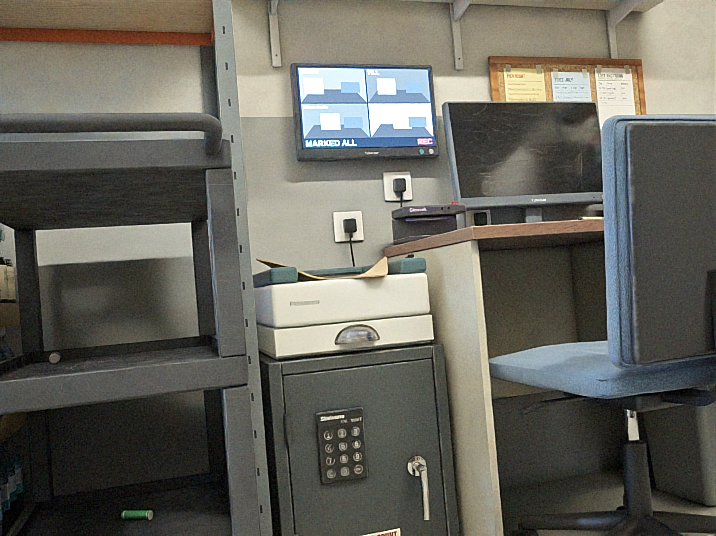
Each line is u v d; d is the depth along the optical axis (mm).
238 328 988
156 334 1729
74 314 1676
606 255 1115
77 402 920
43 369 1335
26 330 1503
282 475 1373
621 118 1093
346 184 1893
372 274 1513
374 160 1920
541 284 2015
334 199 1881
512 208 2037
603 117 2124
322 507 1395
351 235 1859
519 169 1939
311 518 1387
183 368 962
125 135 1731
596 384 1138
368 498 1424
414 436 1460
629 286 1091
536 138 1971
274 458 1380
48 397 910
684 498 1775
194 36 1781
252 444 986
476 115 1927
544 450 2028
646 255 1084
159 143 968
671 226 1099
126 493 1573
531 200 1934
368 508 1423
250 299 1351
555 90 2079
